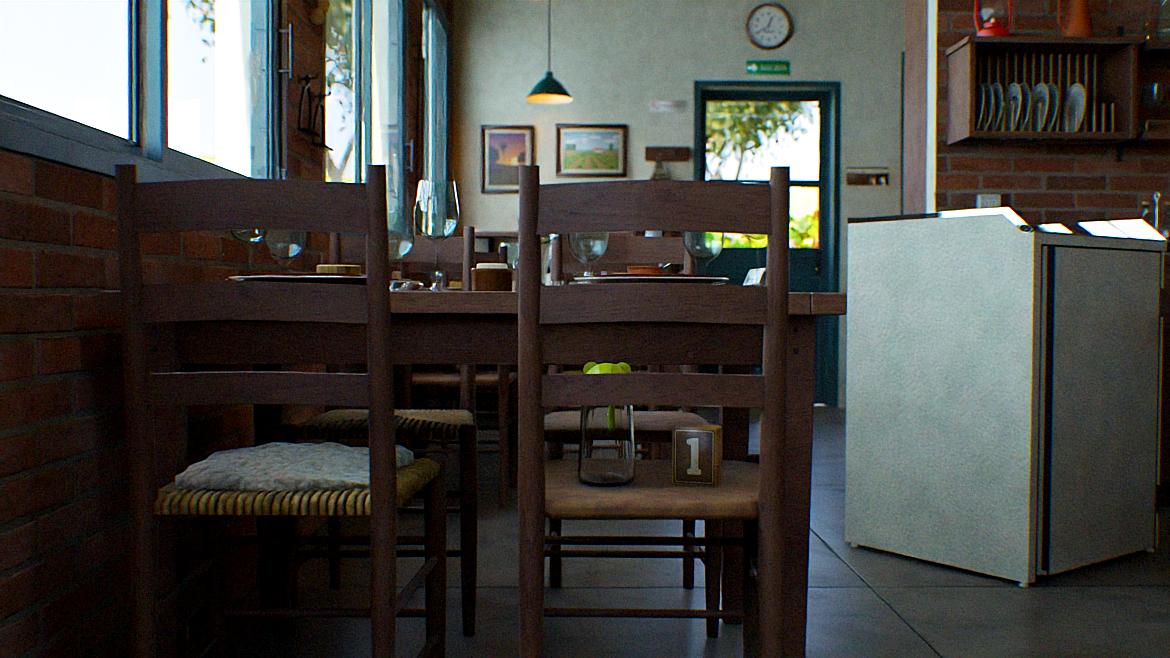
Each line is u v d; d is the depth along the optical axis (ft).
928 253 9.886
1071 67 13.697
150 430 5.005
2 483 5.078
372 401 4.968
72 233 5.793
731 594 8.117
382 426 4.975
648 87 23.981
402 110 17.146
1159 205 13.809
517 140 23.952
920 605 8.640
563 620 8.232
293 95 10.334
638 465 6.138
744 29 23.963
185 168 7.530
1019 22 13.718
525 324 4.939
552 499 5.108
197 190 4.814
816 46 23.987
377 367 4.938
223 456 5.587
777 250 4.864
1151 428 10.288
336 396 4.962
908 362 10.084
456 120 23.960
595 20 23.923
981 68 13.686
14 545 5.172
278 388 4.929
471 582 7.817
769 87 24.001
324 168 11.620
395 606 5.077
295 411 10.492
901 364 10.148
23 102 5.590
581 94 23.971
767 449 4.997
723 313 4.904
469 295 5.731
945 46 13.722
